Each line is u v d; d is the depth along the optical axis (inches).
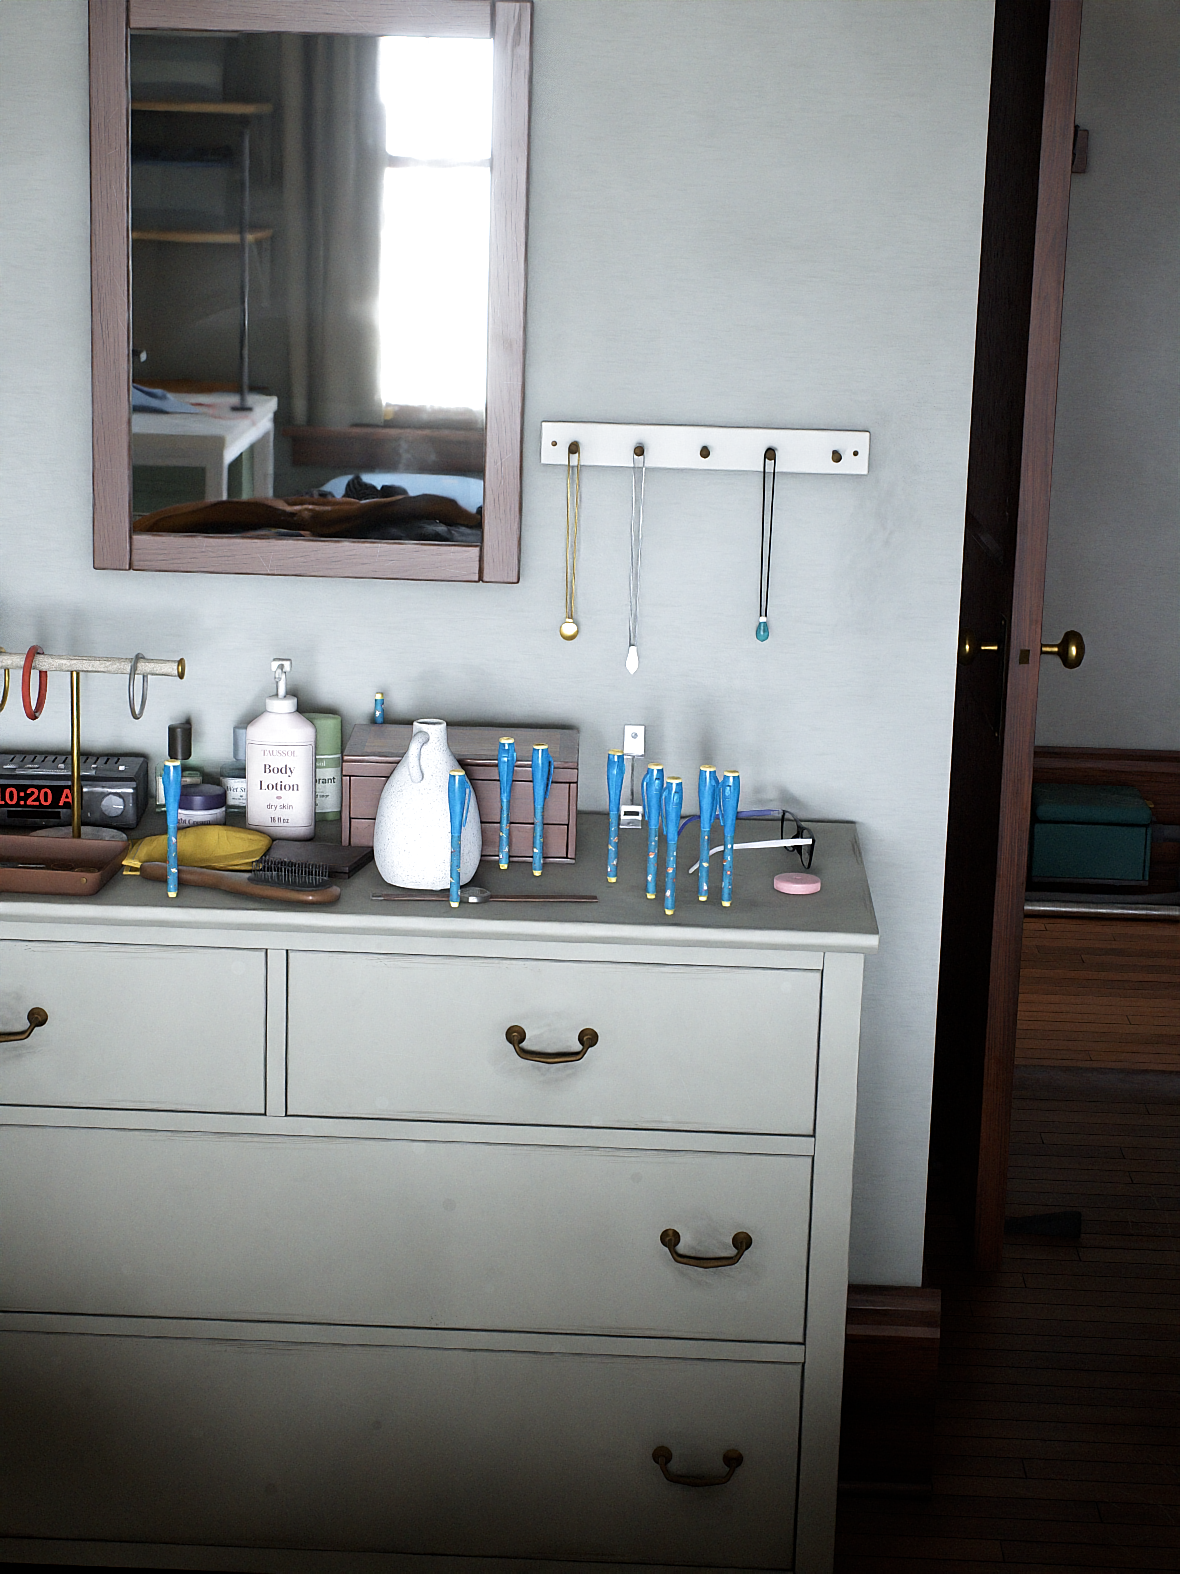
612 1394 131.19
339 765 141.25
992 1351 169.35
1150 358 263.64
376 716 141.51
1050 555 267.74
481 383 140.63
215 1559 133.66
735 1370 130.74
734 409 141.00
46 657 133.11
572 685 144.16
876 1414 150.95
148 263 139.97
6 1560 134.03
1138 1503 151.97
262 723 136.45
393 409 141.05
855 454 140.65
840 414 140.87
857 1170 149.00
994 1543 147.35
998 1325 172.88
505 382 140.16
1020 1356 168.81
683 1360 130.73
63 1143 129.55
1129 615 268.67
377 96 137.94
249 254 139.71
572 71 137.89
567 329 140.46
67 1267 130.79
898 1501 151.35
